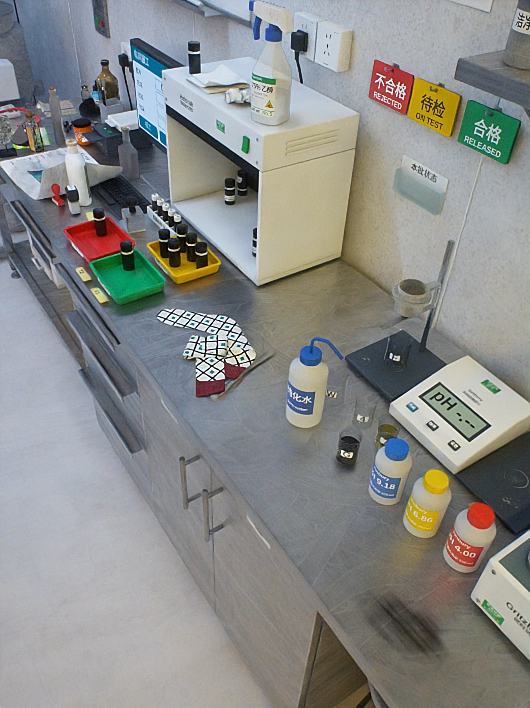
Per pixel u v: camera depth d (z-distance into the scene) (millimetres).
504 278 1248
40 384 2422
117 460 2161
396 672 851
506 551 863
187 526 1558
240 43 1730
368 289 1525
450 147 1245
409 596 934
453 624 905
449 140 1241
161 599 1793
